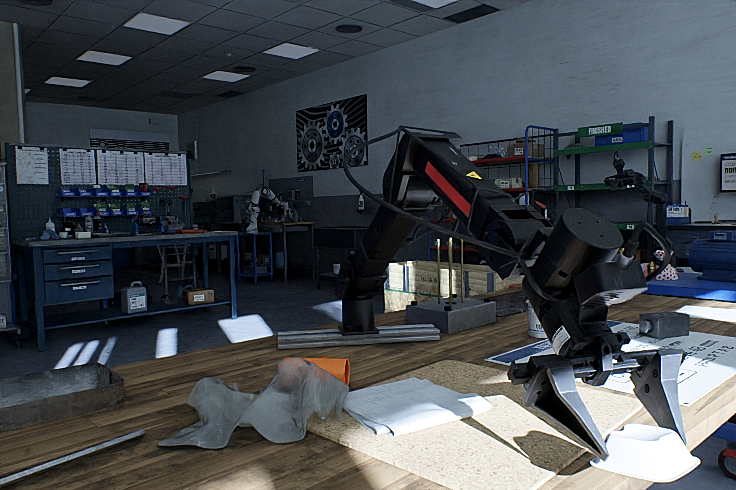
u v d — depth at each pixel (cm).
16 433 66.8
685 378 80.8
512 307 138.8
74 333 526.1
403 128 78.9
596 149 495.6
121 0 556.7
